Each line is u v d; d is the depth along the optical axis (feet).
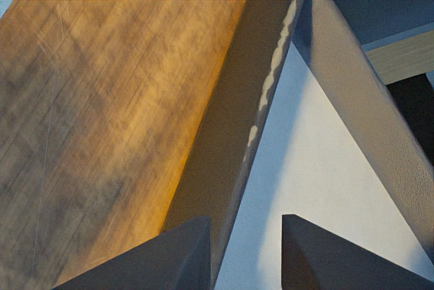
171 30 1.767
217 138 1.687
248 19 1.907
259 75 1.757
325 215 1.977
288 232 0.451
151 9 1.736
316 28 2.020
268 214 1.818
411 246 2.242
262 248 1.777
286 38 1.813
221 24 1.899
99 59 1.595
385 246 2.145
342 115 2.123
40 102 1.467
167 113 1.701
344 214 2.038
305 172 1.957
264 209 1.812
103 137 1.557
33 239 1.391
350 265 0.399
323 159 2.024
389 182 2.205
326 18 2.002
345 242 0.427
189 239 0.436
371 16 8.131
